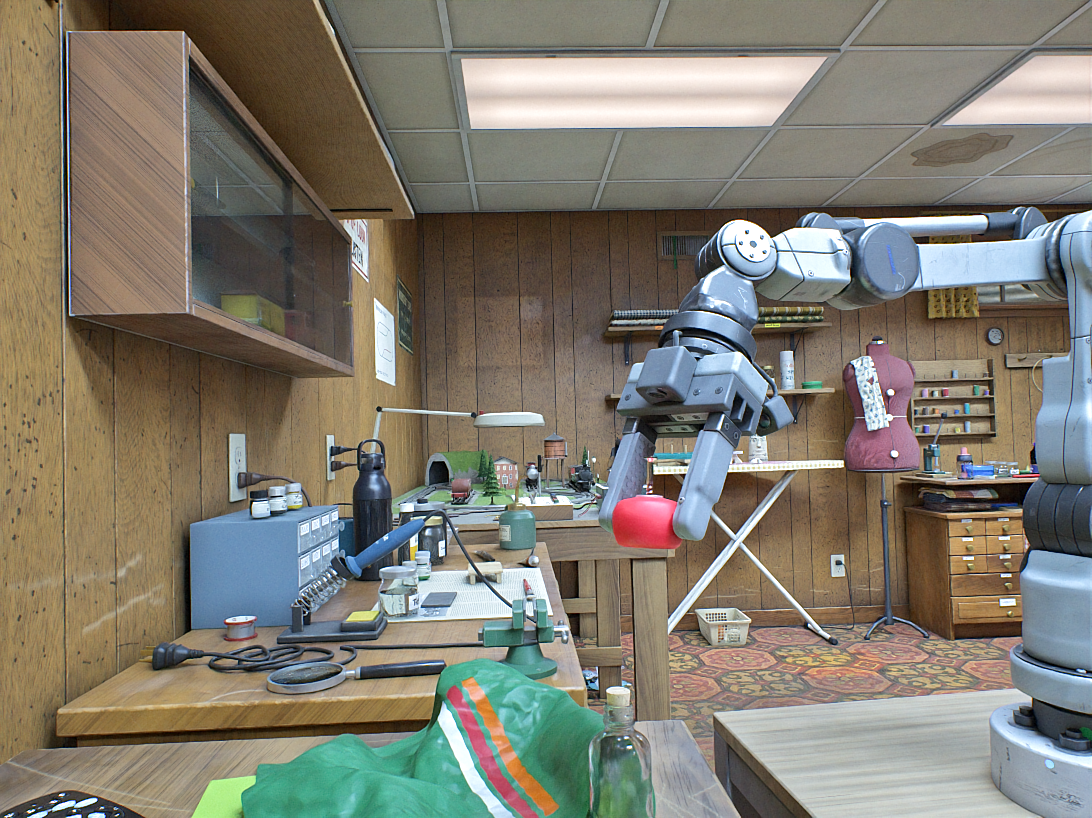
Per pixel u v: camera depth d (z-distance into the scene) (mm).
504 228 4005
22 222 757
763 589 4010
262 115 1267
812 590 4023
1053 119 2975
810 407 4052
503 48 2332
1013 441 4099
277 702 771
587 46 2339
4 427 722
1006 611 3625
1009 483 3974
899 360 3739
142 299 825
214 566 1082
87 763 653
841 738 688
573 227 4022
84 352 860
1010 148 3303
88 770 638
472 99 2656
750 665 3339
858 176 3614
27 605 749
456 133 2973
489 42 2299
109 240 825
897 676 3136
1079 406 560
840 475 4048
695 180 3600
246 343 1081
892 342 4083
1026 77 2608
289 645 946
